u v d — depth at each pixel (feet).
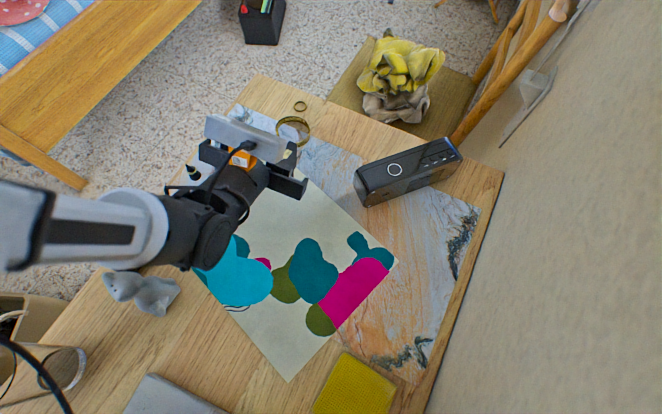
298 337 1.344
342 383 1.245
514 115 2.090
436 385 1.261
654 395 0.453
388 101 3.069
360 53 3.588
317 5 6.138
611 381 0.529
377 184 1.393
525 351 0.797
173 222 0.773
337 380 1.246
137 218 0.667
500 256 1.231
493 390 0.855
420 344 1.328
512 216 1.301
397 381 1.281
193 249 0.931
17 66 3.365
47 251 0.481
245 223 1.546
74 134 4.959
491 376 0.897
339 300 1.399
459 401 1.014
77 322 1.379
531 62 2.340
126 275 1.130
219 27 5.913
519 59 1.794
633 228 0.636
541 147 1.341
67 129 4.065
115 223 0.611
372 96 3.119
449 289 1.417
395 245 1.499
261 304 1.395
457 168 1.564
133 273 1.164
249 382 1.283
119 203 0.721
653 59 0.839
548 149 1.256
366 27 5.884
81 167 4.719
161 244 0.734
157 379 1.248
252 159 1.204
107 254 0.602
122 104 5.193
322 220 1.549
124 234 0.639
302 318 1.370
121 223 0.624
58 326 1.373
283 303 1.395
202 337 1.352
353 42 5.730
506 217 1.364
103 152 4.822
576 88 1.265
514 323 0.908
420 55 2.776
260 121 1.794
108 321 1.380
